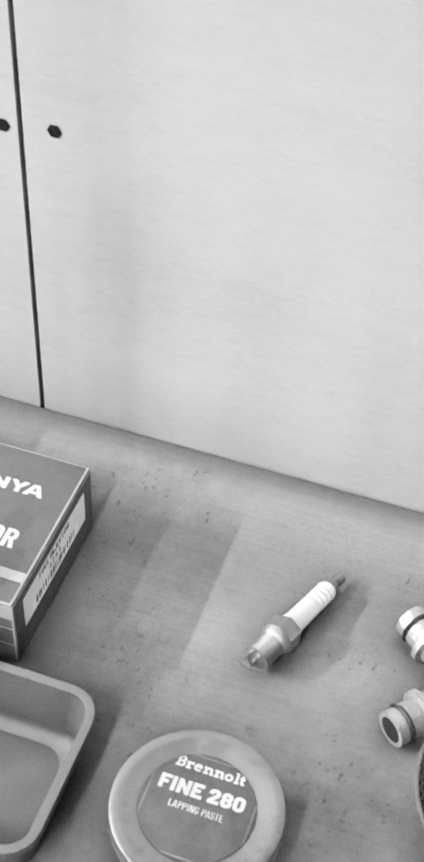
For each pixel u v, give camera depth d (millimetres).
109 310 691
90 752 604
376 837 579
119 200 638
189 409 722
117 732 611
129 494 714
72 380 738
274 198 607
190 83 580
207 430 728
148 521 701
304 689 631
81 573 675
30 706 601
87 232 659
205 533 696
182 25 562
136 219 643
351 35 539
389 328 636
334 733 615
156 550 687
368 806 589
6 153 642
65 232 664
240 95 576
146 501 711
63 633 649
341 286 628
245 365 685
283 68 559
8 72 609
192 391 711
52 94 609
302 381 679
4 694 602
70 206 651
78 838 574
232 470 728
